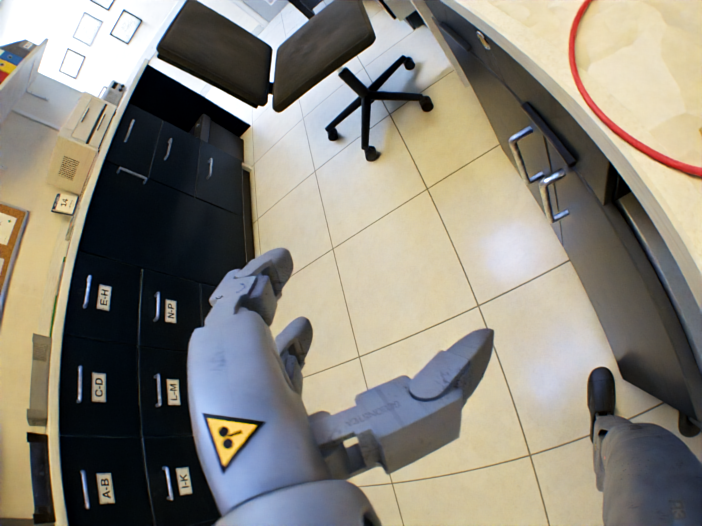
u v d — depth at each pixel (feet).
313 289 4.289
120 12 6.797
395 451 0.332
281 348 0.650
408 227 3.625
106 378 2.468
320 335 4.009
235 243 4.893
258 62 3.408
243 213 5.375
